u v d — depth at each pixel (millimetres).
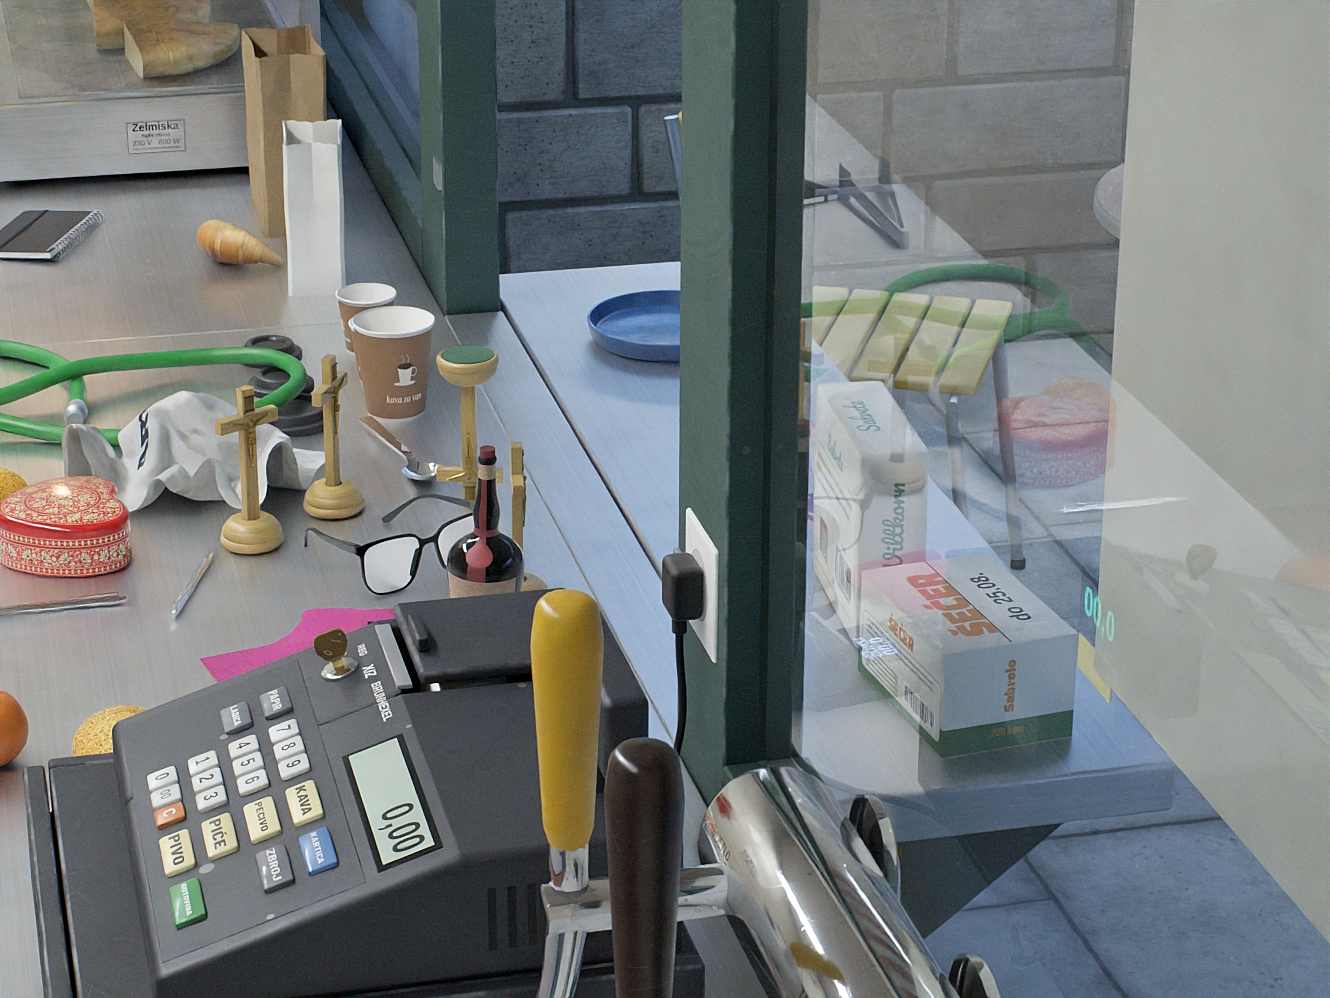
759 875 1418
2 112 3586
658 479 2817
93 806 2017
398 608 2081
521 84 5468
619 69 5501
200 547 2664
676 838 1251
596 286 3323
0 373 3057
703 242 2120
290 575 2611
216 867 1857
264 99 3413
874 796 1465
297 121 3313
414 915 1794
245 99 3652
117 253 3412
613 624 2527
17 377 3047
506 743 1922
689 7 2105
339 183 3247
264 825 1877
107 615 2534
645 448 2888
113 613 2537
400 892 1787
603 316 3207
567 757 1395
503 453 2873
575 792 1403
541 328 3196
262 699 2024
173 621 2524
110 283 3317
